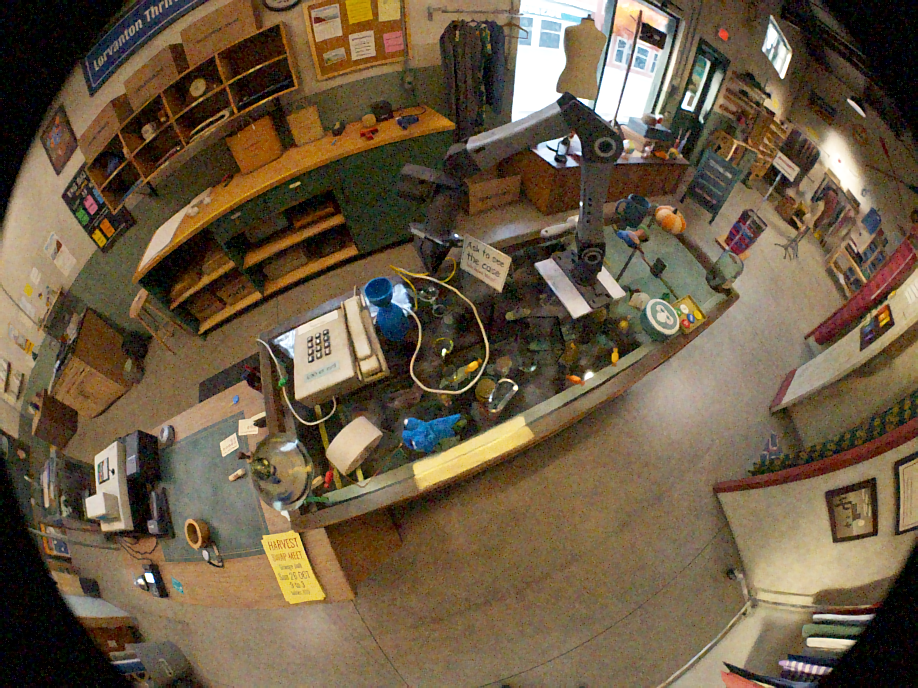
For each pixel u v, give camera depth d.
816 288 2.225
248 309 1.815
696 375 1.586
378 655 0.797
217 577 0.421
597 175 0.407
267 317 1.777
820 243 3.133
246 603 0.403
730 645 0.483
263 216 1.279
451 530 1.200
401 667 0.766
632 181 2.280
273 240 1.585
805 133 2.054
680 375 1.589
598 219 0.492
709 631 0.681
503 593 1.033
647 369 0.595
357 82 1.257
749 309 1.890
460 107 1.467
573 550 1.134
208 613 0.658
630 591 0.977
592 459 1.366
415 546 1.153
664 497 1.230
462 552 1.145
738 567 0.892
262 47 0.690
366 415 0.834
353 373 0.510
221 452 0.637
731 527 1.047
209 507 0.540
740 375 1.574
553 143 2.014
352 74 1.189
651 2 0.915
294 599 0.444
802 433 1.231
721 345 1.699
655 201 2.570
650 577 1.002
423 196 0.492
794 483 0.625
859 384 0.635
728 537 1.027
